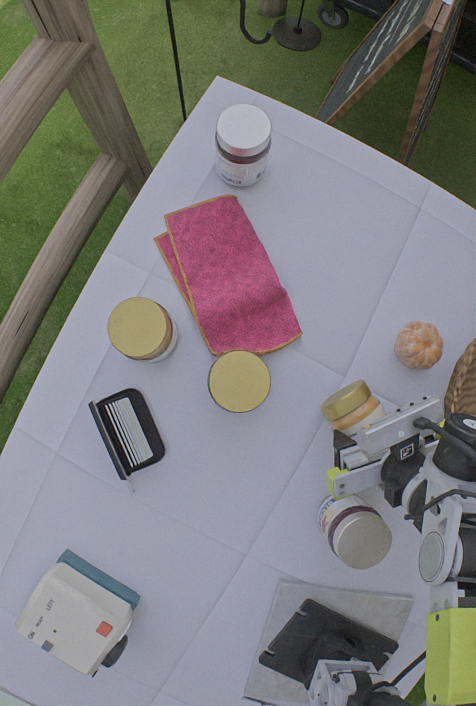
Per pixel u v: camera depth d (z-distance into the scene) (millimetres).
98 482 600
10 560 591
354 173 630
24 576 590
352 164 631
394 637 566
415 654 578
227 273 610
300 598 572
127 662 580
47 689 575
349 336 613
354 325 614
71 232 1030
